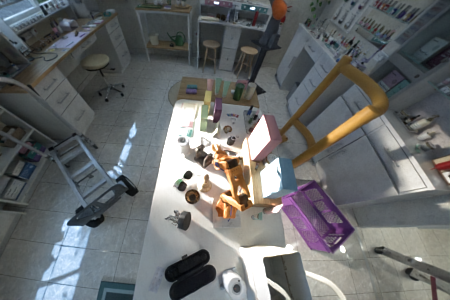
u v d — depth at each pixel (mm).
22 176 1211
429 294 1157
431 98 862
